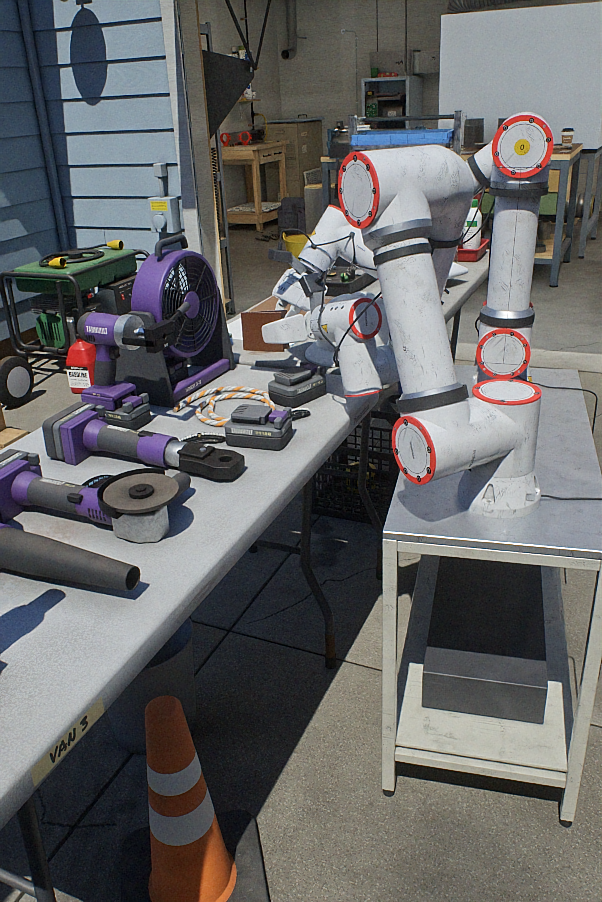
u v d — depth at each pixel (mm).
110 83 4094
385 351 1491
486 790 1580
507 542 1244
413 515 1336
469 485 1338
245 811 1537
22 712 839
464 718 1569
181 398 1690
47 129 4353
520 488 1302
